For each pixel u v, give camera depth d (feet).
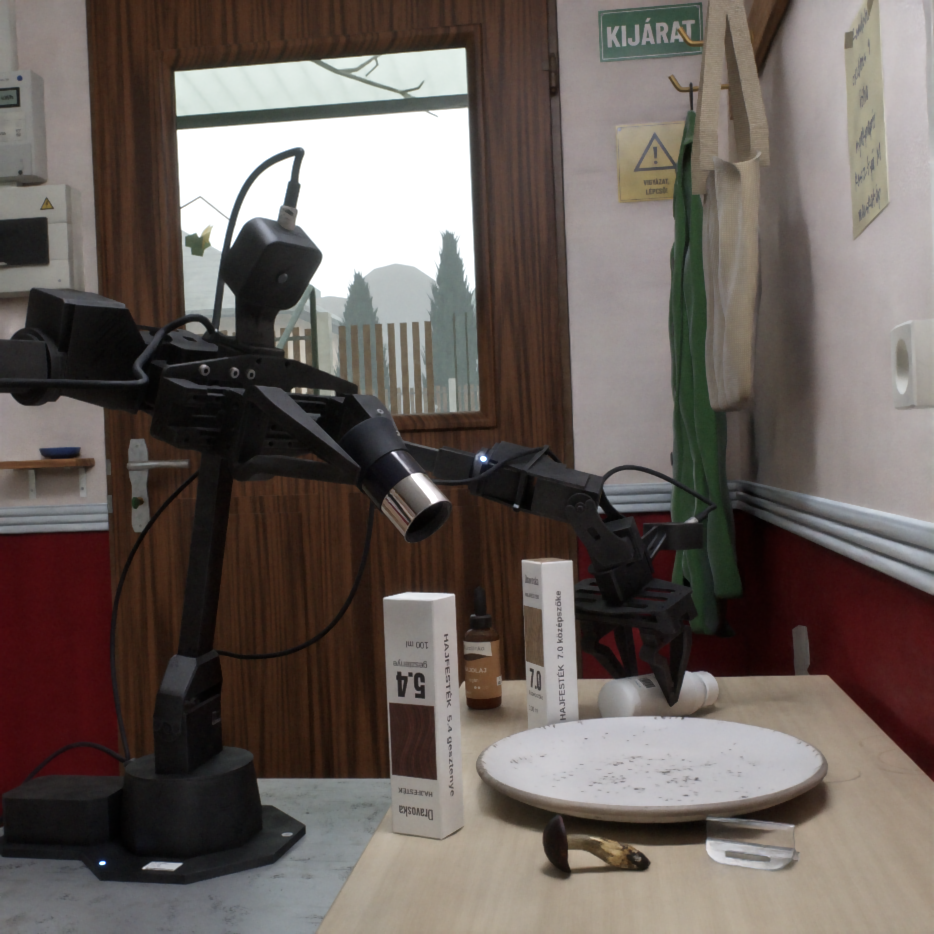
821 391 4.607
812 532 4.727
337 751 7.631
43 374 2.185
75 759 7.945
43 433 7.932
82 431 7.899
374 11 7.518
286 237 2.237
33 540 7.954
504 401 7.462
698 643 7.438
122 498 7.774
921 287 3.139
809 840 2.554
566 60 7.473
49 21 7.876
